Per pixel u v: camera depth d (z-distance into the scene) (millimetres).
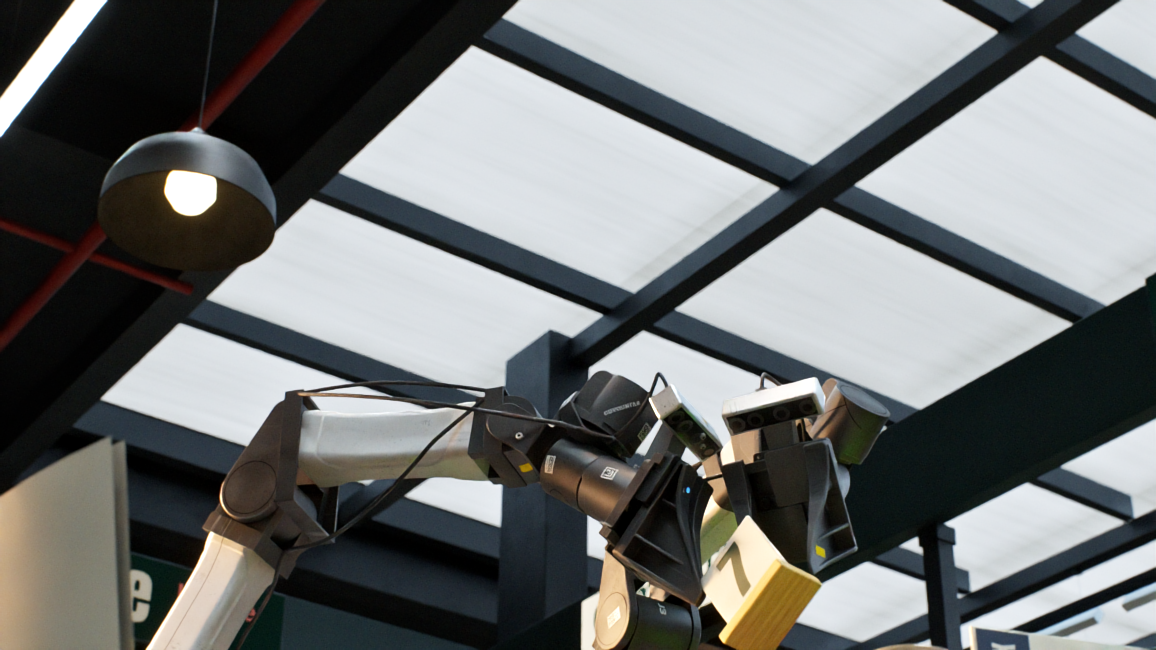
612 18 6479
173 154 3457
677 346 8261
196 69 6530
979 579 10244
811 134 7007
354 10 6272
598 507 1731
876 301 7950
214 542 1843
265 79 6573
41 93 6372
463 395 8527
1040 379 4970
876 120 6697
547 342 7892
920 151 7088
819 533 1707
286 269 7780
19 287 7683
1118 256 7658
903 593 10403
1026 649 1428
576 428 1770
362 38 6389
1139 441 8946
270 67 6519
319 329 8165
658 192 7316
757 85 6773
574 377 7881
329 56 6468
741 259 7260
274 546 1842
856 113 6902
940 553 5129
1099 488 9221
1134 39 6551
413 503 9483
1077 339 4906
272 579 1862
